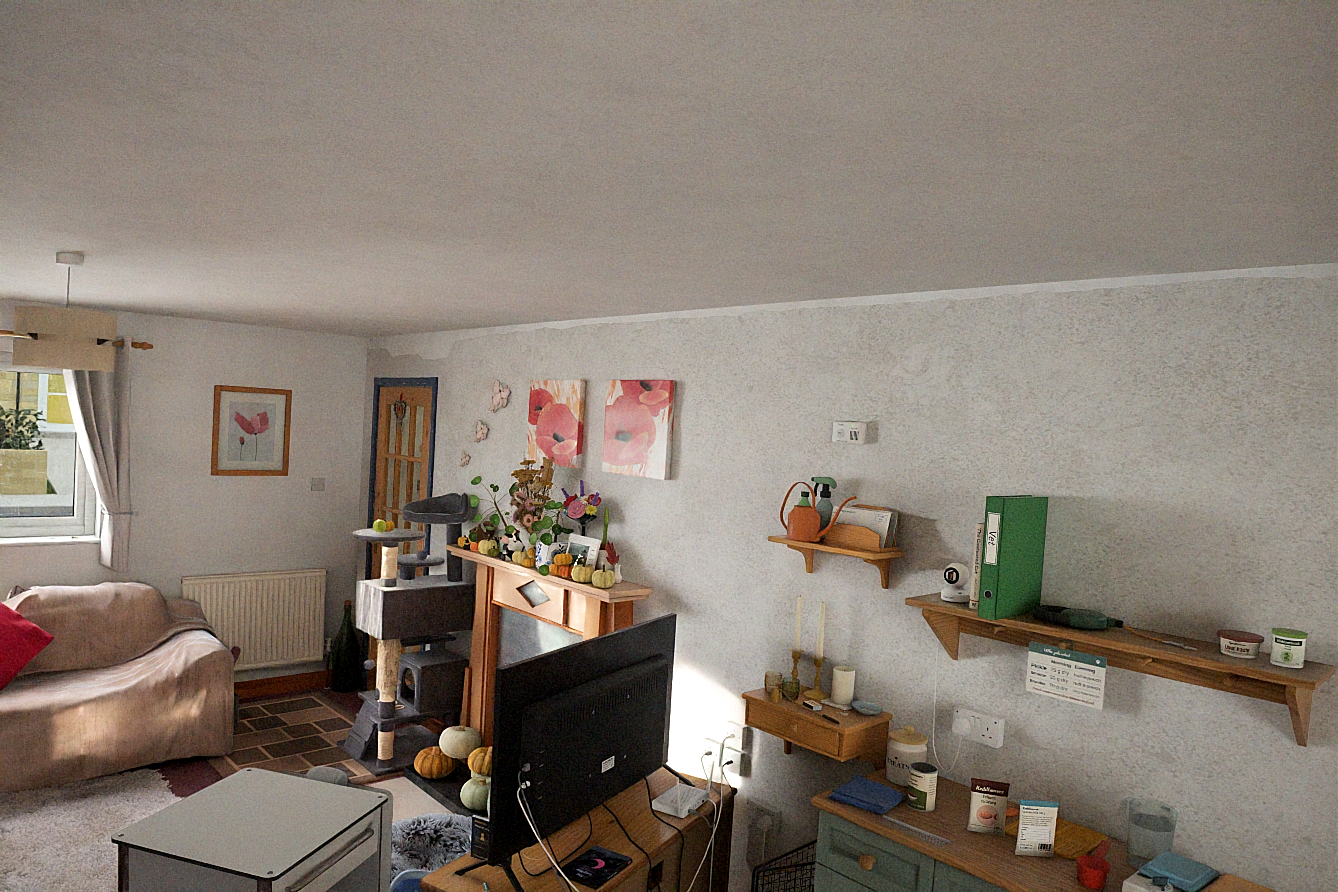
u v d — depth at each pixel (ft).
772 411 10.346
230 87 4.130
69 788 12.676
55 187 6.303
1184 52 3.165
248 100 4.305
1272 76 3.291
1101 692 7.333
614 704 9.080
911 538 8.923
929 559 8.763
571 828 9.055
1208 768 6.824
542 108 4.246
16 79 4.087
